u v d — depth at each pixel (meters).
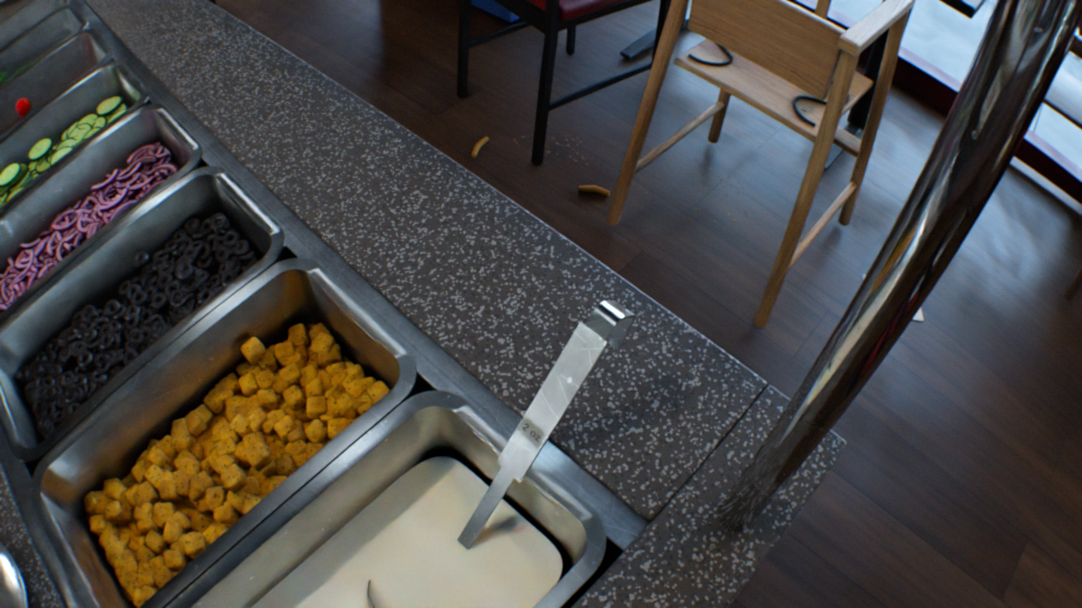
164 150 0.691
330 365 0.551
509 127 1.950
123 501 0.461
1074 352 1.561
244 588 0.413
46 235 0.611
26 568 0.366
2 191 0.655
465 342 0.505
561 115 1.990
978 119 0.161
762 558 0.416
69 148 0.697
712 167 1.886
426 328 0.511
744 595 1.210
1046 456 1.373
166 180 0.601
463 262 0.548
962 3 1.180
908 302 0.223
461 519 0.485
